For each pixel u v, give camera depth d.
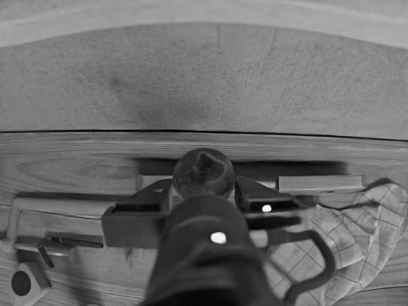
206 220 0.126
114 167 0.467
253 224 0.171
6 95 0.285
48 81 0.264
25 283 0.352
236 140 0.382
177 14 0.143
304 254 0.383
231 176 0.244
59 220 0.434
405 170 0.446
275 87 0.274
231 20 0.147
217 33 0.202
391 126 0.336
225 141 0.382
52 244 0.418
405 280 0.373
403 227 0.400
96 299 0.385
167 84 0.278
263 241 0.155
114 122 0.373
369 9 0.127
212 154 0.247
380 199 0.424
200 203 0.151
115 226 0.170
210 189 0.232
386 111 0.296
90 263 0.408
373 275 0.364
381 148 0.371
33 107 0.323
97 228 0.429
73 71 0.250
